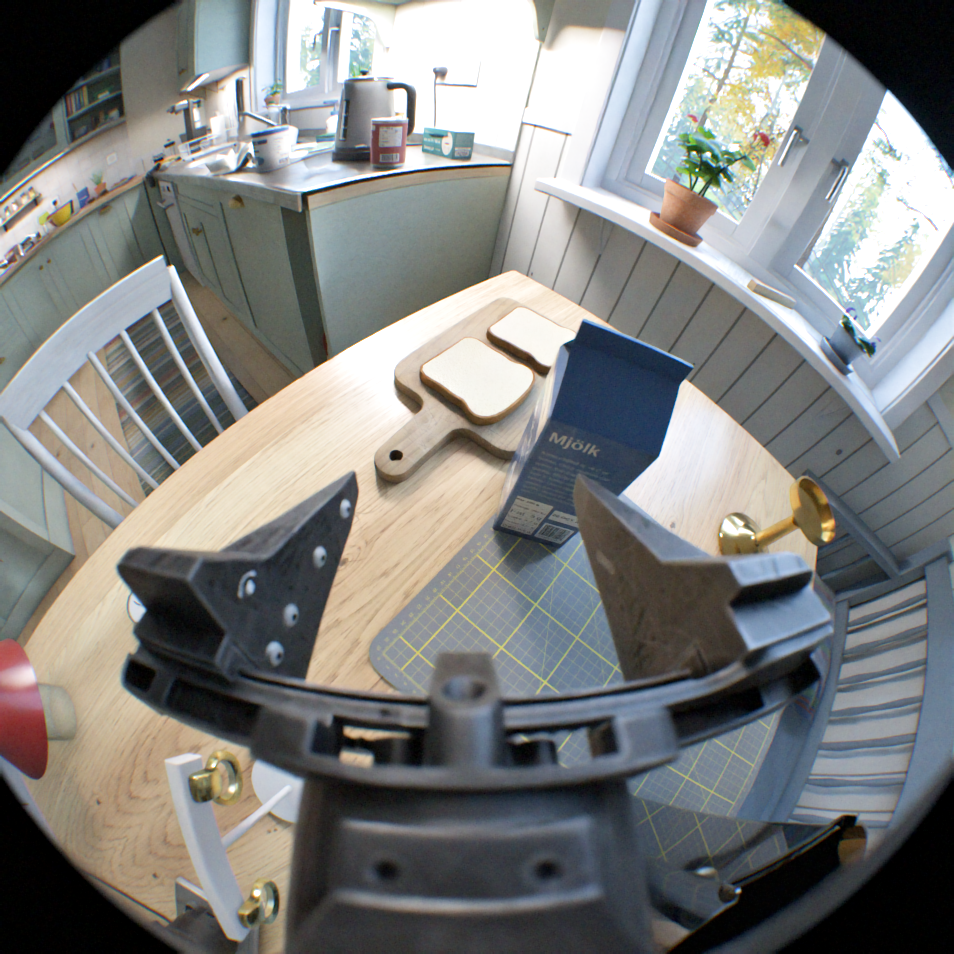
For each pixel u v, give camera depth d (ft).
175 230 4.130
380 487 1.084
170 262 5.199
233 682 0.174
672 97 1.307
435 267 2.639
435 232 2.323
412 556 0.990
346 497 0.372
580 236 2.427
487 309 1.567
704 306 2.133
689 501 1.252
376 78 1.286
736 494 1.322
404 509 1.060
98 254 3.391
